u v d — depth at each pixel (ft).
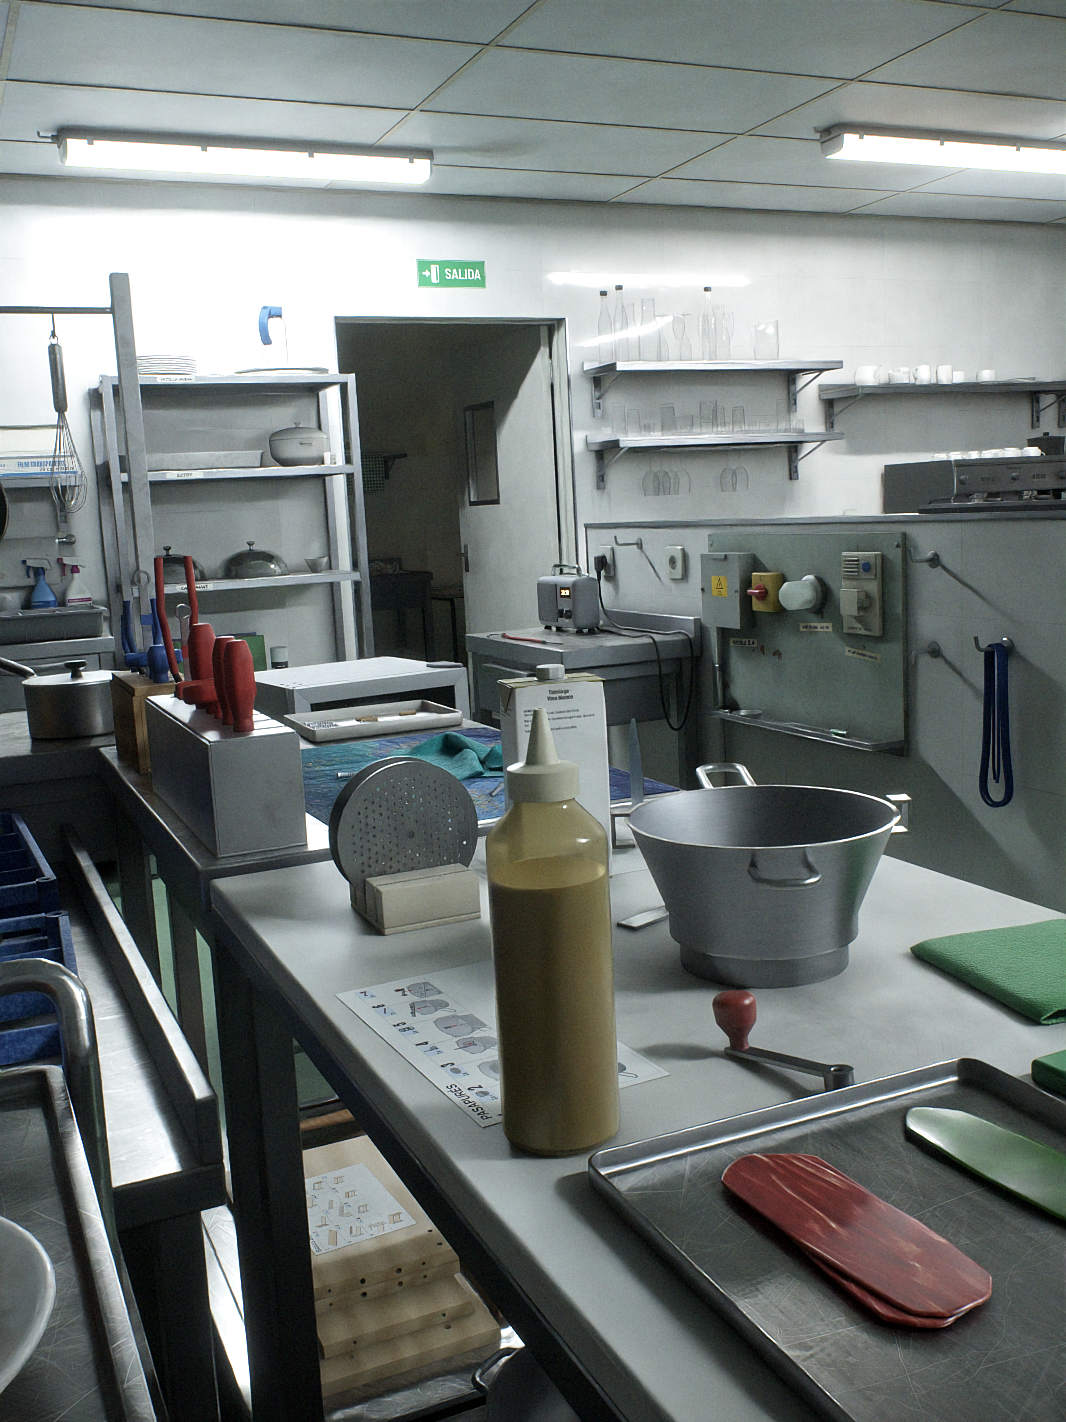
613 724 11.370
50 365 7.344
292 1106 4.443
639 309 19.194
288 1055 4.417
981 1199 2.181
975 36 12.656
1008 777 8.211
